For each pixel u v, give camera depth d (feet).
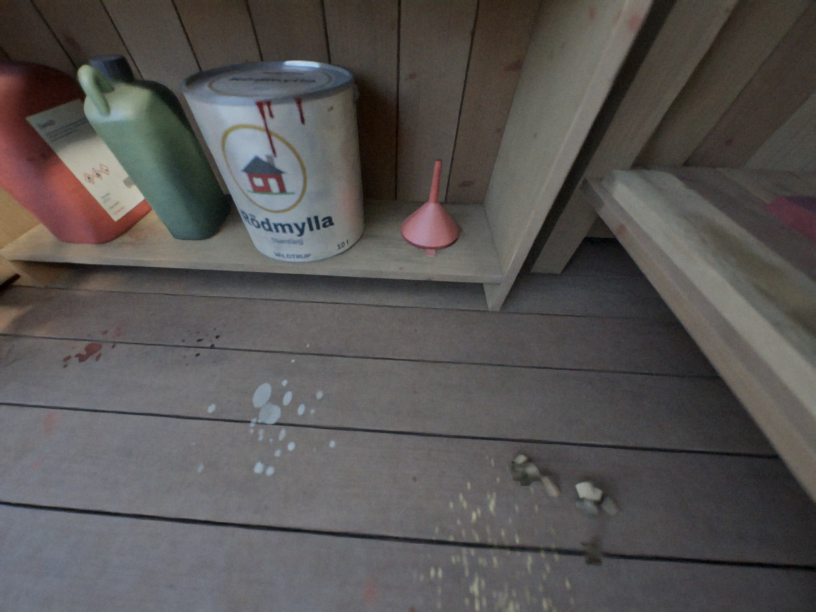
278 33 1.423
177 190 1.510
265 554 1.039
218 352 1.597
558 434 1.319
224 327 1.712
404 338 1.668
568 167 1.089
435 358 1.581
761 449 1.276
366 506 1.136
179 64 1.545
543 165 1.174
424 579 0.997
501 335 1.686
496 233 1.732
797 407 0.687
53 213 1.544
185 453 1.259
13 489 1.162
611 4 0.807
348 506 1.136
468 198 2.055
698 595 0.970
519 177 1.420
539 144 1.219
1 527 1.080
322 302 1.863
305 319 1.756
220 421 1.352
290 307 1.819
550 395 1.443
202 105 1.062
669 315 1.796
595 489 1.113
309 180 1.277
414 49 1.439
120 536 1.068
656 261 1.048
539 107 1.236
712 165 1.767
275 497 1.154
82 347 1.612
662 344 1.650
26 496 1.147
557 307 1.835
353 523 1.100
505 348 1.627
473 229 1.854
